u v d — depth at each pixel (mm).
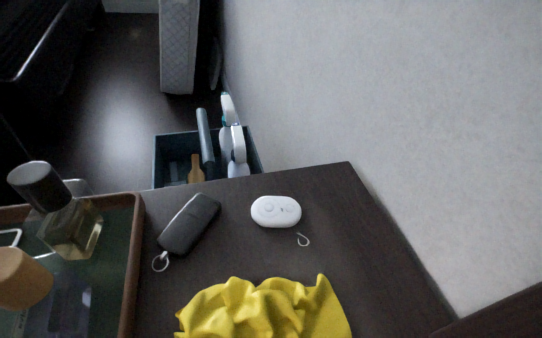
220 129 812
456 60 241
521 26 193
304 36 544
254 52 978
